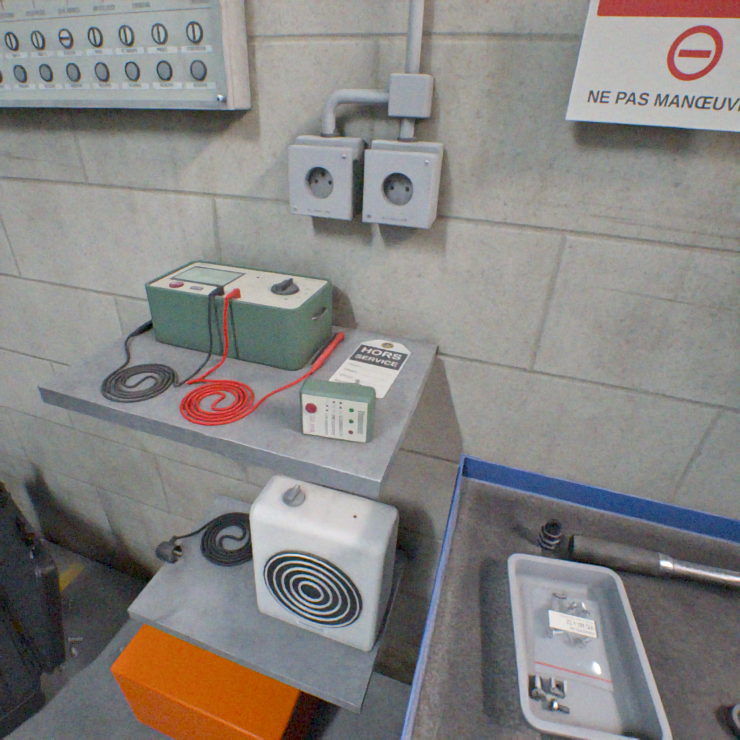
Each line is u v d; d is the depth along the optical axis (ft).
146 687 2.983
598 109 1.445
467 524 1.821
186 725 3.098
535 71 1.565
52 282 2.921
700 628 1.453
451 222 1.914
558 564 1.555
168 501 3.704
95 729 3.479
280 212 2.153
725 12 1.232
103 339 3.016
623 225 1.701
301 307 1.819
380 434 1.592
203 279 2.086
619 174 1.627
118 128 2.223
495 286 1.980
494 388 2.219
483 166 1.769
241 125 2.012
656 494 2.193
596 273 1.815
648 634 1.435
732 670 1.337
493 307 2.028
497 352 2.124
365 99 1.701
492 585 1.586
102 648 4.021
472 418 2.343
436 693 1.281
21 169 2.557
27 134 2.425
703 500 2.123
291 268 2.278
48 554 3.292
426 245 1.997
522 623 1.456
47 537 4.941
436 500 2.700
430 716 1.230
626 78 1.381
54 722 3.504
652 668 1.344
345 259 2.158
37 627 3.565
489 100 1.655
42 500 4.528
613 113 1.436
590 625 1.397
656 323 1.826
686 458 2.054
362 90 1.698
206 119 2.052
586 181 1.674
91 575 4.650
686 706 1.253
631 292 1.803
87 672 3.839
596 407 2.087
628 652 1.336
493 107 1.661
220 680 3.028
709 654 1.379
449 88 1.679
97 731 3.468
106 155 2.321
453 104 1.700
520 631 1.347
